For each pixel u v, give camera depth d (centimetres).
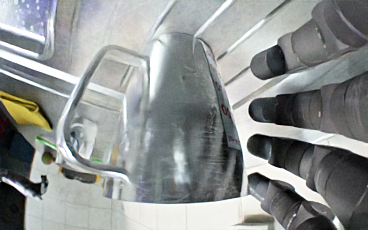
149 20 13.7
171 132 8.0
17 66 14.2
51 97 21.9
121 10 12.3
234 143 9.3
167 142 7.7
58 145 5.2
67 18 11.6
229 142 8.9
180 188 6.3
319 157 6.5
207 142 8.1
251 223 22.3
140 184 6.6
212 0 12.0
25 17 9.0
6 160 231.3
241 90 23.9
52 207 72.2
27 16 9.1
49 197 74.6
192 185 6.5
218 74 13.6
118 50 9.9
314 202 6.6
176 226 39.8
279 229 18.0
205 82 11.1
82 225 80.1
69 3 10.2
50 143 40.8
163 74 10.8
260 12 12.6
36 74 16.7
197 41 14.8
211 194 6.4
